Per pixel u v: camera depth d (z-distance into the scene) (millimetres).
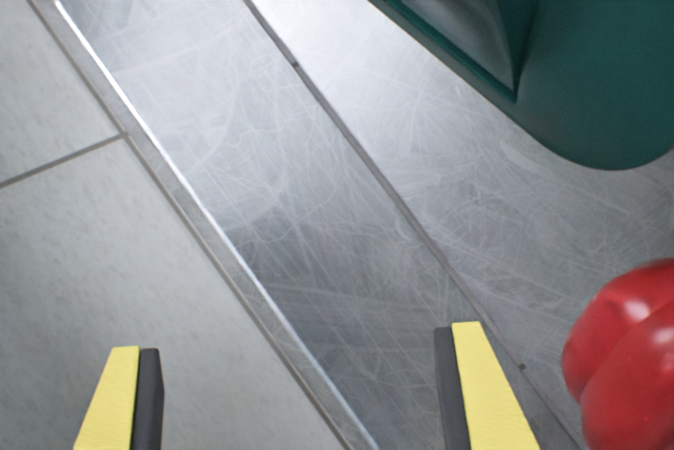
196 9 931
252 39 936
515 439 169
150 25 914
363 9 883
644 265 763
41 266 835
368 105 906
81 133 884
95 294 838
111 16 907
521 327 881
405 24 700
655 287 740
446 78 857
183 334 846
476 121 853
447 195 887
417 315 883
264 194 885
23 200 850
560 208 832
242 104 910
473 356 182
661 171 778
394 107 892
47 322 820
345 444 849
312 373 847
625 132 633
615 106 629
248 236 868
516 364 891
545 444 871
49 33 909
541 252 852
